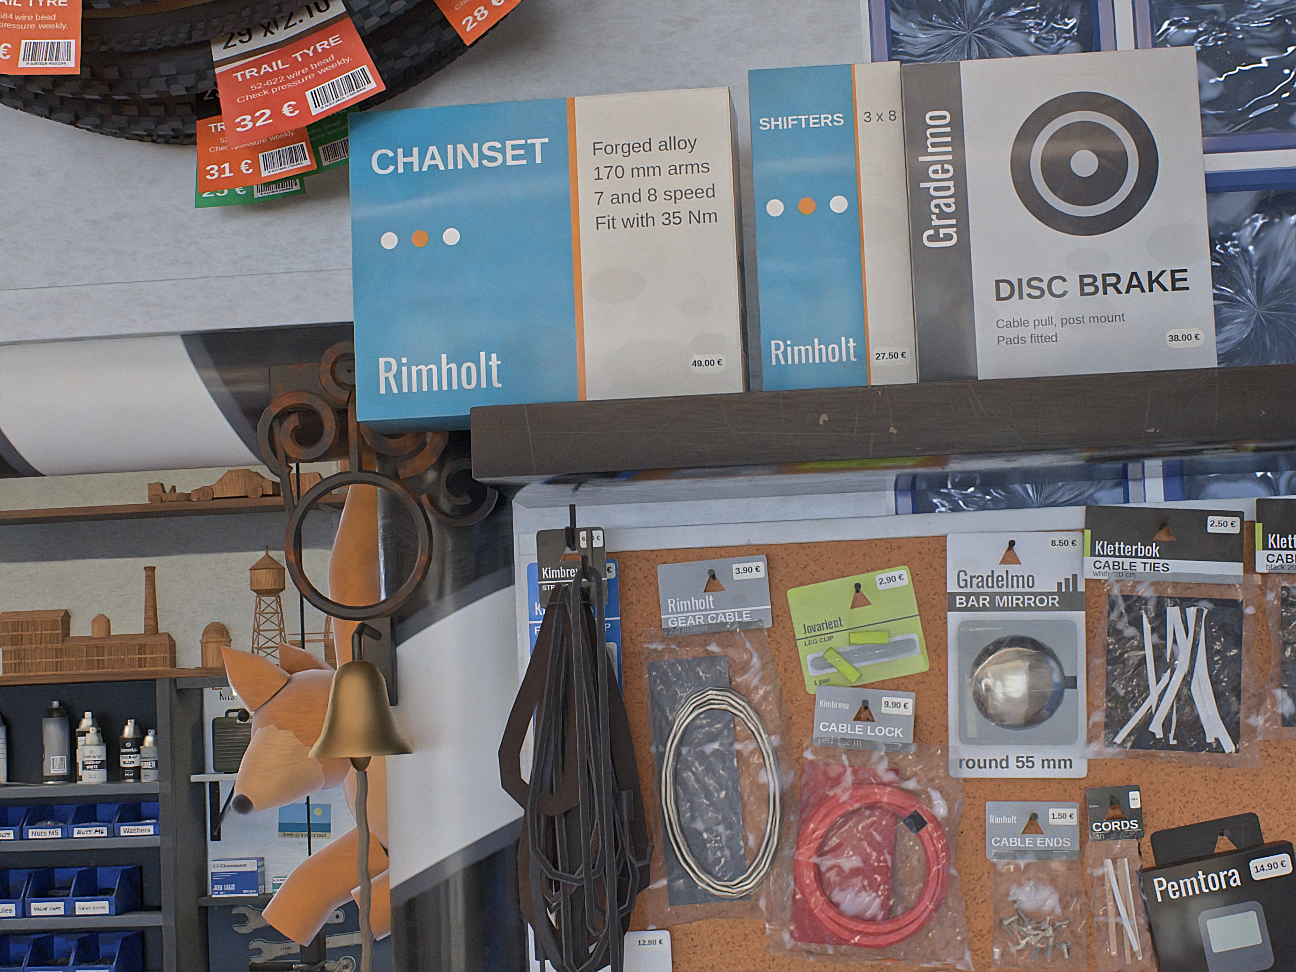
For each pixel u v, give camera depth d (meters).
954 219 1.593
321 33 1.587
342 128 1.750
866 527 1.777
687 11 1.842
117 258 1.866
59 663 5.331
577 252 1.613
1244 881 1.702
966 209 1.592
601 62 1.844
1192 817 1.740
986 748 1.751
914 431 1.537
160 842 5.136
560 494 1.703
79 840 5.154
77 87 1.618
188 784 5.277
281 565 5.346
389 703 1.773
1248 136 1.804
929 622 1.770
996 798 1.754
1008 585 1.760
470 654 1.779
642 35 1.843
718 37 1.838
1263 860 1.702
